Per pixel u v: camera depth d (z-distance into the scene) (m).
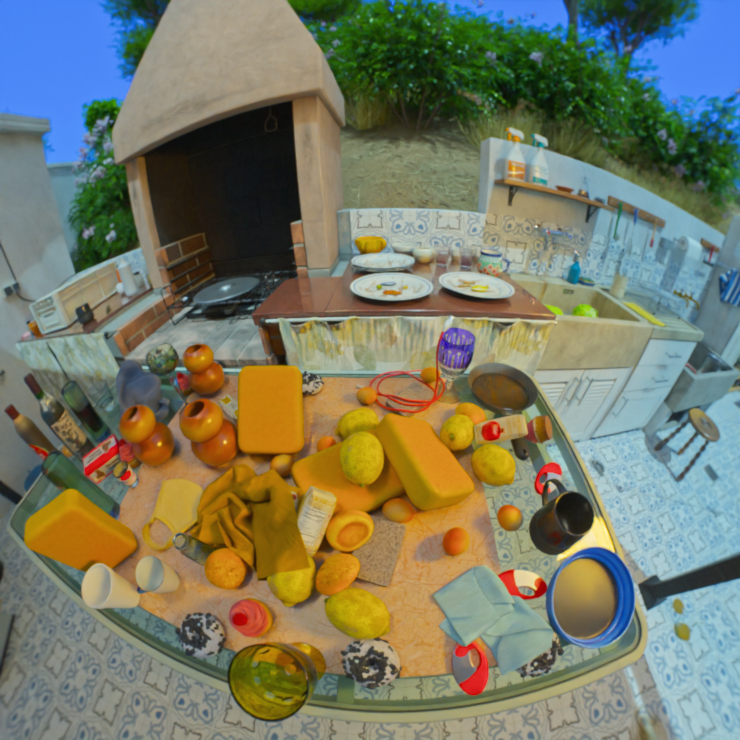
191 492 0.415
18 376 0.857
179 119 0.616
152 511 0.372
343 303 0.737
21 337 0.863
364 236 1.209
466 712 0.120
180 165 1.038
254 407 0.499
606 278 1.228
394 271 0.983
